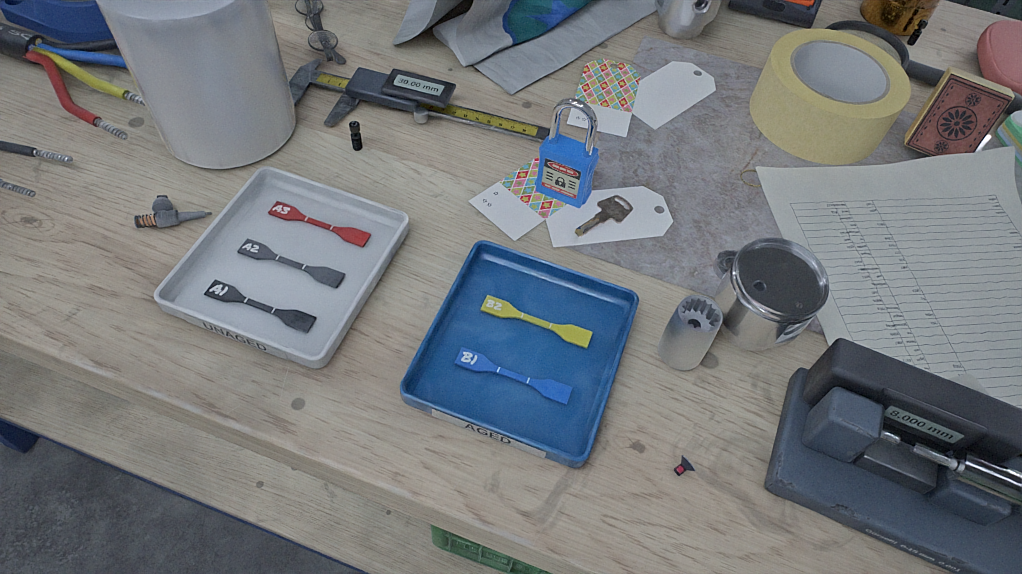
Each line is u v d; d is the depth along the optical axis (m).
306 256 0.479
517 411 0.425
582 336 0.457
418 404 0.414
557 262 0.498
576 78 0.618
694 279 0.498
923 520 0.392
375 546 0.963
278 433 0.408
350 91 0.566
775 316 0.415
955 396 0.389
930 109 0.562
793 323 0.420
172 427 1.036
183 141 0.496
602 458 0.416
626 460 0.416
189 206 0.499
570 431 0.421
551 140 0.497
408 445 0.410
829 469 0.405
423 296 0.471
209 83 0.455
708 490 0.410
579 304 0.475
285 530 0.965
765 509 0.406
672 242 0.516
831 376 0.397
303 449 0.404
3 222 0.478
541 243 0.506
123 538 1.172
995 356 0.480
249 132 0.500
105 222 0.485
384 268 0.474
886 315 0.493
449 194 0.526
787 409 0.429
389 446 0.409
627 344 0.463
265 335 0.441
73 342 0.430
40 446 1.249
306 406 0.419
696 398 0.444
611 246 0.509
